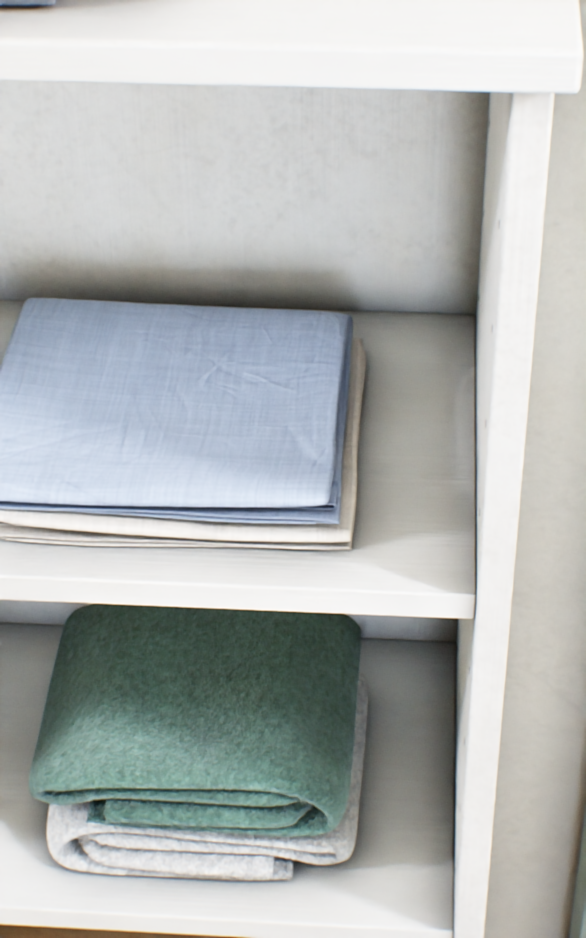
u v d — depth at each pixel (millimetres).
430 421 1221
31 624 1530
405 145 1227
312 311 1254
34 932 1742
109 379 1208
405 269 1287
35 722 1451
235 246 1286
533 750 1622
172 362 1220
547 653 1548
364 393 1243
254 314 1251
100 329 1242
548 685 1571
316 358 1215
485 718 1159
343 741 1332
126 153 1247
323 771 1301
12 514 1133
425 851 1353
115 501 1117
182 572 1122
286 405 1186
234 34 876
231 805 1301
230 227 1277
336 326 1238
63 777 1303
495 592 1093
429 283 1293
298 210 1264
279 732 1312
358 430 1201
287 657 1367
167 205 1270
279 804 1291
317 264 1290
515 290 961
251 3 898
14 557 1134
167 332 1239
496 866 1722
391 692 1467
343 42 869
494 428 1017
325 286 1301
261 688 1343
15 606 1518
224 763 1297
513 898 1749
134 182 1260
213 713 1332
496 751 1178
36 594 1129
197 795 1297
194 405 1189
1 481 1130
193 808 1302
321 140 1229
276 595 1115
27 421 1176
